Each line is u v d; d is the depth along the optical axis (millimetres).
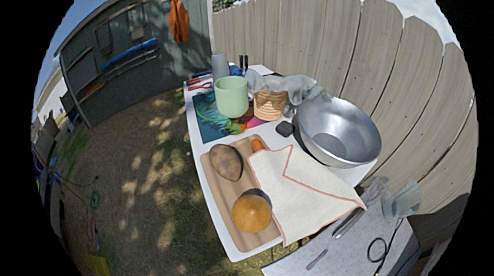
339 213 253
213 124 420
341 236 205
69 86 716
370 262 143
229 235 215
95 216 567
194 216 848
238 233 212
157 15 1239
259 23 737
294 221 221
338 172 304
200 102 508
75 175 777
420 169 196
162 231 728
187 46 1873
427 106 154
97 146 1240
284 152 347
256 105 415
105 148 1233
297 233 216
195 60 2113
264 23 693
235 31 1112
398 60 201
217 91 295
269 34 704
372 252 161
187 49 1909
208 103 501
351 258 170
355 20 262
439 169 119
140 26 1194
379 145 239
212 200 264
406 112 232
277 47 695
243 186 281
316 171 299
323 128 394
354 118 345
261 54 877
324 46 433
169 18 1377
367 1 177
